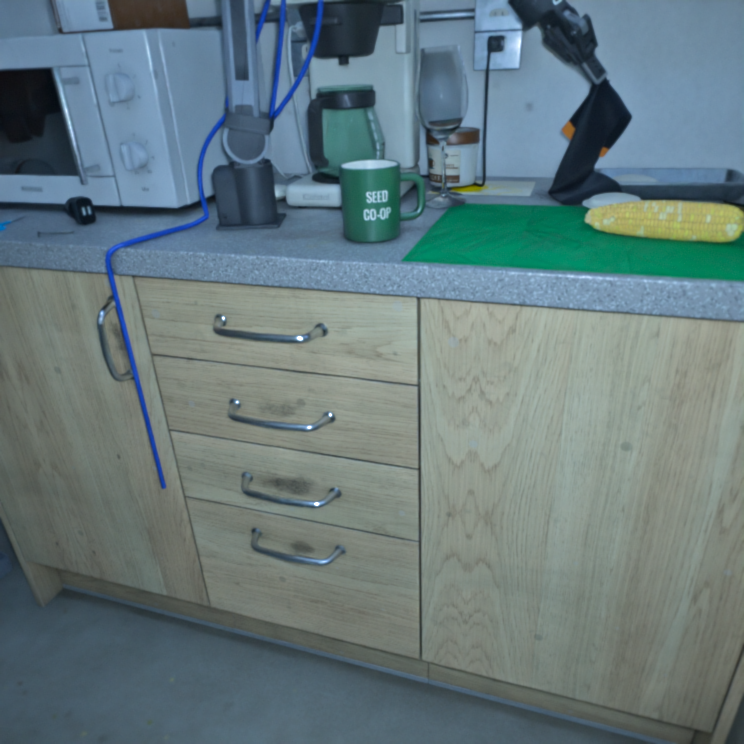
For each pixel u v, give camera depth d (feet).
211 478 3.482
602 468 2.674
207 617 4.502
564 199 3.139
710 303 2.101
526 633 3.275
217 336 2.998
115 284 2.849
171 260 2.714
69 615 4.676
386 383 2.820
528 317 2.462
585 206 3.118
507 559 3.079
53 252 2.903
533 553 3.010
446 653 3.548
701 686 3.068
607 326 2.380
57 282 3.159
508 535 3.007
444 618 3.418
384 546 3.305
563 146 3.825
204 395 3.204
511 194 3.425
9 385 3.655
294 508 3.385
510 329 2.510
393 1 2.999
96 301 3.136
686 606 2.873
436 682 4.021
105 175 3.298
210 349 3.049
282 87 4.196
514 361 2.570
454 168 3.556
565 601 3.088
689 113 3.542
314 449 3.140
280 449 3.214
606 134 3.085
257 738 3.773
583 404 2.562
